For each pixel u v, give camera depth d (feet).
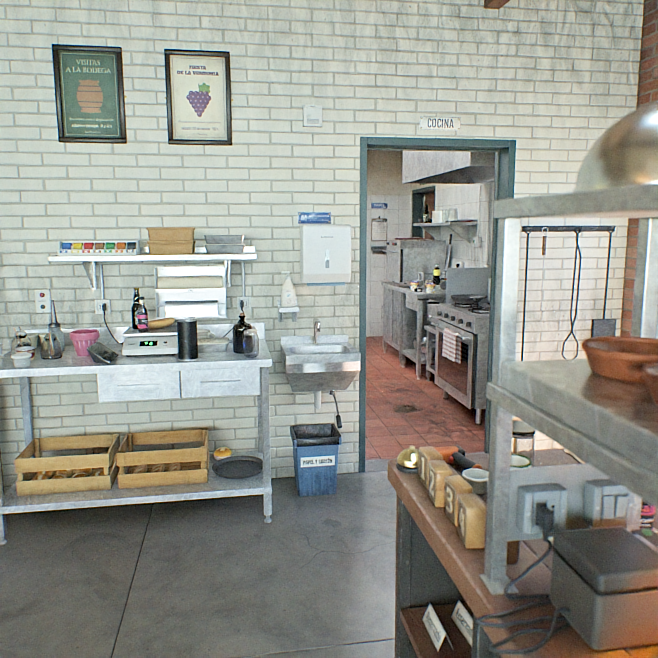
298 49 11.184
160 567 9.135
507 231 3.306
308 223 11.691
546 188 12.405
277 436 12.269
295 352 11.698
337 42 11.280
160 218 11.241
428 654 5.096
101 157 10.911
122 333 11.373
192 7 10.775
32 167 10.743
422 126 11.770
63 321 11.228
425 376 20.899
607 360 2.943
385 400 17.991
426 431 15.226
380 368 22.126
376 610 8.087
